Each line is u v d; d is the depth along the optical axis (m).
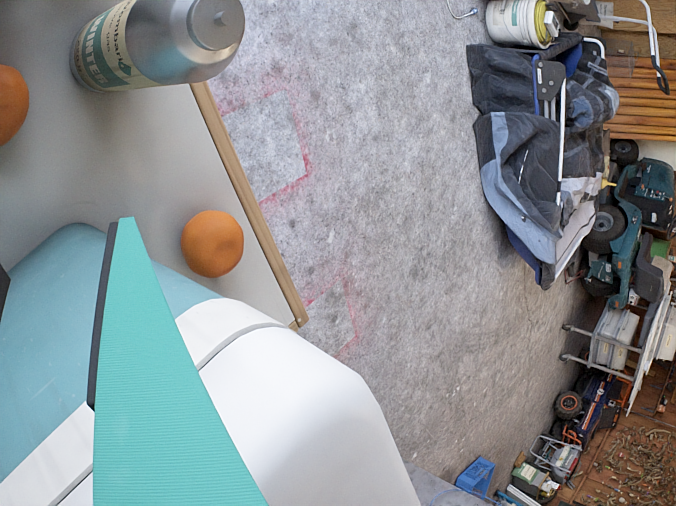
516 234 2.739
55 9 0.304
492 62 2.351
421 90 2.070
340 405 0.174
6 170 0.315
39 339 0.234
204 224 0.433
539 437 5.751
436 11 2.013
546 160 2.460
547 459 5.896
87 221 0.383
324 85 1.659
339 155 1.804
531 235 2.696
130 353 0.057
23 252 0.342
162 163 0.426
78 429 0.170
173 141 0.428
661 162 4.575
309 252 1.816
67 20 0.316
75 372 0.202
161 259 0.450
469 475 3.952
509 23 2.248
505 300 3.380
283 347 0.188
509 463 4.954
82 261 0.293
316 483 0.173
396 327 2.384
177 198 0.447
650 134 4.237
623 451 5.641
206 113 0.445
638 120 4.199
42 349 0.226
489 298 3.149
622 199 4.253
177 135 0.429
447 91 2.220
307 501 0.172
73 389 0.192
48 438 0.169
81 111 0.352
